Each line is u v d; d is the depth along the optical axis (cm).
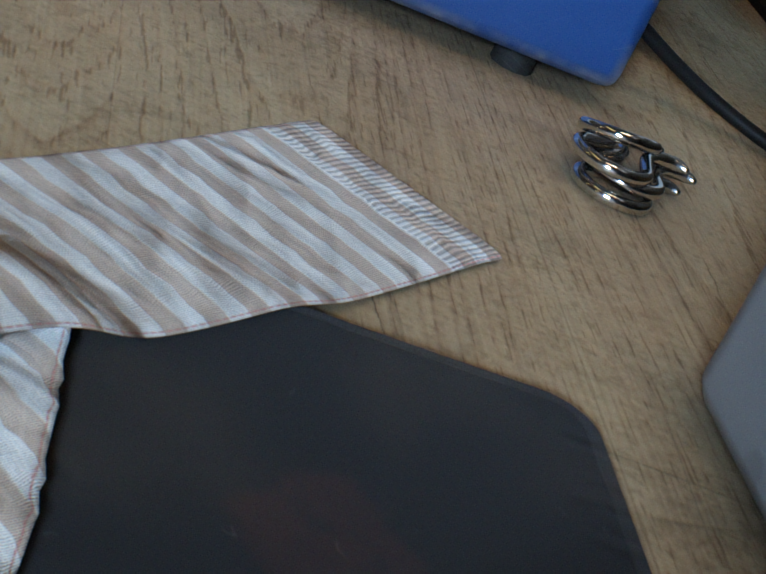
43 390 35.4
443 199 56.6
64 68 52.2
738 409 47.2
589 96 73.9
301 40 64.0
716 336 56.4
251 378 40.3
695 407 50.8
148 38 57.4
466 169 59.9
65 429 35.1
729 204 69.3
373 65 65.2
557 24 70.9
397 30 70.2
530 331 50.5
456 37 72.9
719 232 65.8
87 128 49.3
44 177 44.8
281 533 35.3
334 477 38.1
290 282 45.4
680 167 66.2
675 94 80.2
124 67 54.4
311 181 52.4
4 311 35.9
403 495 38.7
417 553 36.8
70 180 45.3
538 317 51.6
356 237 50.3
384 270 49.2
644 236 61.8
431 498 39.1
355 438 40.0
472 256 52.9
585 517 41.4
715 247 64.1
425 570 36.4
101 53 54.5
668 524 43.7
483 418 43.6
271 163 52.3
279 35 63.4
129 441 35.8
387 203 53.5
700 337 55.8
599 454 44.6
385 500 38.2
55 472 33.6
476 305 50.5
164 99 53.6
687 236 63.8
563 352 50.2
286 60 61.5
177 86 55.0
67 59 52.9
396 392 42.9
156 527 33.5
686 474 46.7
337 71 62.8
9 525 31.0
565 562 39.1
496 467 41.7
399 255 50.5
